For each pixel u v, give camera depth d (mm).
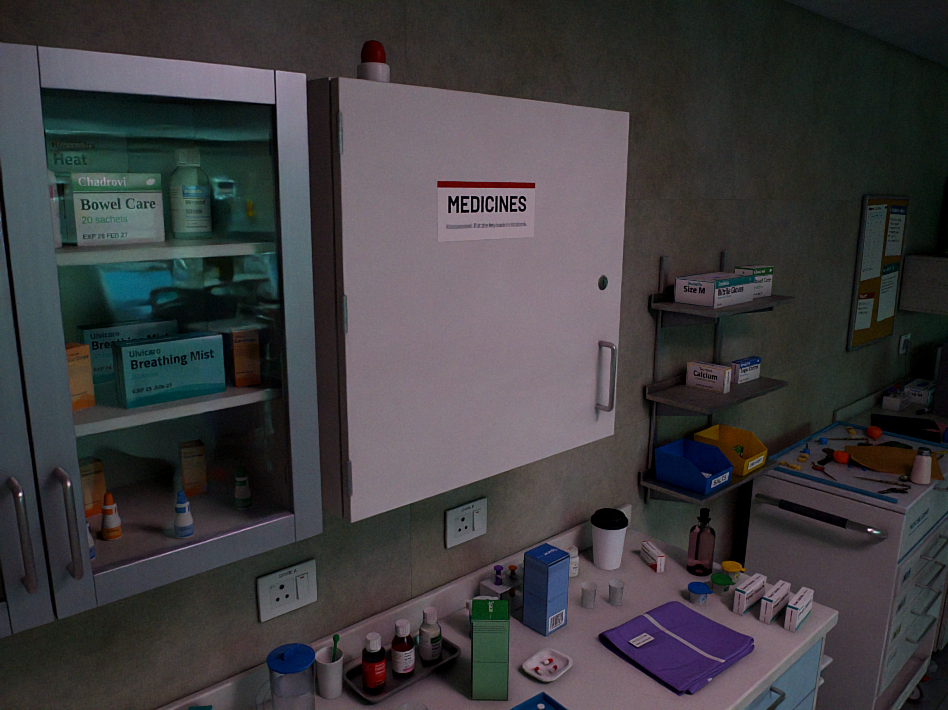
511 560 1767
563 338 1294
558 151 1208
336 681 1367
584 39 1669
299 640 1416
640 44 1805
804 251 2596
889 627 2161
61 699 1128
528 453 1282
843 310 2920
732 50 2083
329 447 1060
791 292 2579
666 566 1878
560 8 1603
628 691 1402
